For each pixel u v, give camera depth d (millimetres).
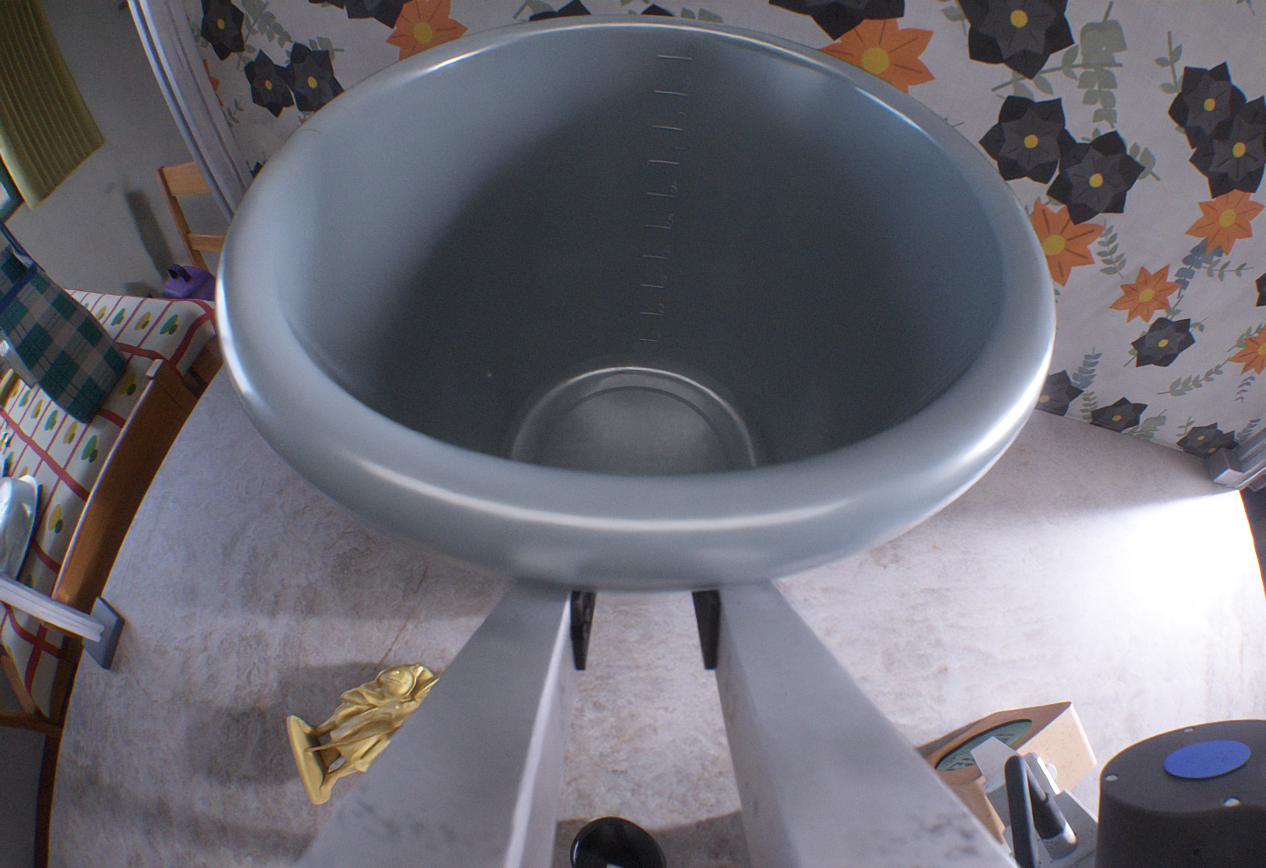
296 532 356
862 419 227
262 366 80
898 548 392
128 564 303
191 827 194
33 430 462
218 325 87
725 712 76
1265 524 1168
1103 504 424
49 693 284
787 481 82
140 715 231
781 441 356
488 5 255
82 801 153
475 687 56
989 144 278
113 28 558
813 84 215
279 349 84
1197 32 151
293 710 276
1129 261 309
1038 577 380
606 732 304
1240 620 344
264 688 280
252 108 318
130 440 382
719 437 395
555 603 79
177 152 1074
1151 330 354
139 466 401
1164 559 389
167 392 444
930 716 316
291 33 258
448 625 333
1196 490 440
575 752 294
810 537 80
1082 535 404
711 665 88
